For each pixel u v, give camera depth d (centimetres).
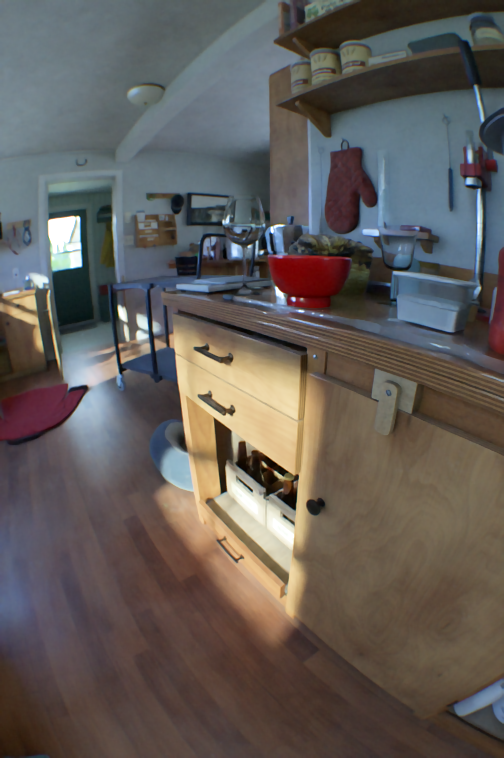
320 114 81.8
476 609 29.5
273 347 52.5
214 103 195.5
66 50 82.2
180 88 144.4
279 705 51.9
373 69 50.5
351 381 43.8
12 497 116.3
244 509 107.4
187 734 42.6
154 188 319.7
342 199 92.1
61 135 196.5
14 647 53.3
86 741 34.0
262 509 96.8
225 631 74.0
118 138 241.8
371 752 35.6
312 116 80.4
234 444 117.1
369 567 45.7
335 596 55.3
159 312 381.8
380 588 44.5
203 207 362.5
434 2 30.2
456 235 69.4
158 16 75.8
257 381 58.6
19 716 32.9
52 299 306.2
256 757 37.5
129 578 89.1
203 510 105.3
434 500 34.0
